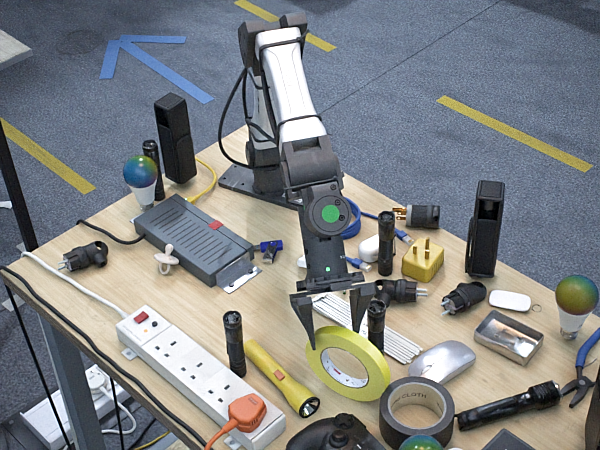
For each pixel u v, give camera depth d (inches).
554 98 135.37
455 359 57.80
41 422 95.79
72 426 81.15
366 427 55.52
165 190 72.31
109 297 64.24
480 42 147.13
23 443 96.11
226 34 152.57
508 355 58.55
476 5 155.28
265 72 56.88
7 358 104.56
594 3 153.62
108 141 132.94
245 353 59.39
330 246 52.73
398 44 147.94
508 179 122.86
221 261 64.47
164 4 160.47
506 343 59.59
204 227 67.10
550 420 55.38
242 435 54.12
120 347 60.92
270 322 61.87
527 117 132.42
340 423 53.43
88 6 160.98
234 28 153.82
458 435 54.86
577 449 53.90
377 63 144.33
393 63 144.11
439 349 58.42
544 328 60.48
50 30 155.71
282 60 55.20
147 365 59.71
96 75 145.41
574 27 148.76
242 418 53.47
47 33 155.05
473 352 58.85
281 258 66.23
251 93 140.07
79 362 72.74
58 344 70.18
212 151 75.62
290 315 62.24
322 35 151.00
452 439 54.68
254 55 58.43
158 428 96.69
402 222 68.40
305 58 146.33
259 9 157.85
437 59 144.29
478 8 154.55
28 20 158.31
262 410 54.36
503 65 142.17
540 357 58.78
